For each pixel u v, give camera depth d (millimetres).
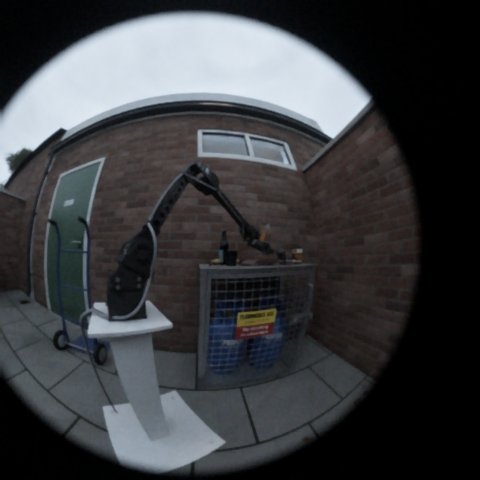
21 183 1498
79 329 1017
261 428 181
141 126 1280
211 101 1127
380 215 288
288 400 307
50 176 1335
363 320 340
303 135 1170
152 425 185
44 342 541
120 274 250
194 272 1079
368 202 384
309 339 857
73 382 349
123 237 1136
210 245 1096
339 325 571
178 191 435
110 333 185
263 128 1203
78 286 1116
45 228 1225
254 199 1113
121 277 251
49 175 1341
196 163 426
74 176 1268
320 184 905
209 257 1083
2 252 824
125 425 202
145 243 294
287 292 1016
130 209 1159
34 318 760
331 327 657
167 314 1054
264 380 558
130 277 265
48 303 1103
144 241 302
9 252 1007
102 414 222
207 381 600
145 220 1143
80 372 470
